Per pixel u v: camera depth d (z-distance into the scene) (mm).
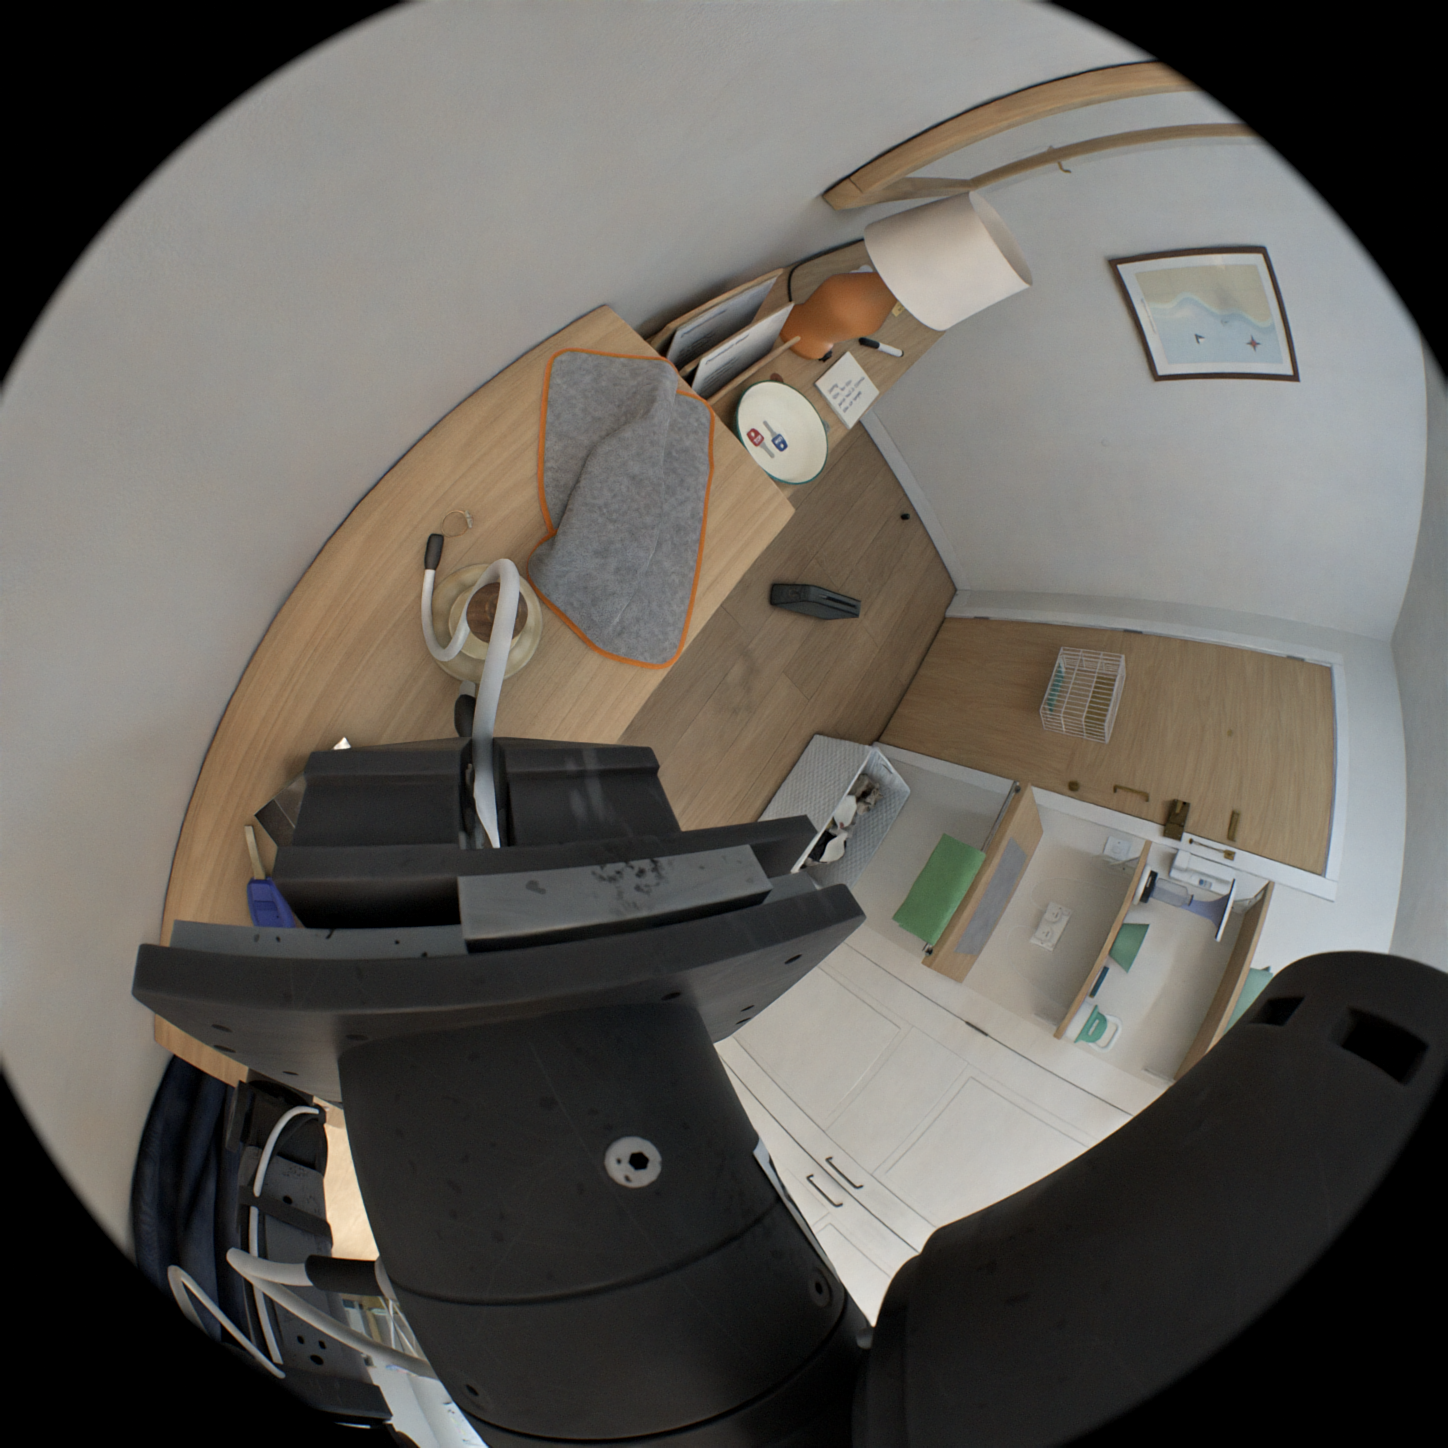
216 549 97
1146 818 1068
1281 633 837
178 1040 131
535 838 58
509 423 248
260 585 154
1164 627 1285
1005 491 1549
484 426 240
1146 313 526
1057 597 1789
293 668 206
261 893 196
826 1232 850
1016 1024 1015
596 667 324
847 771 1616
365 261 57
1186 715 1096
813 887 69
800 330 540
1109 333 684
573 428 271
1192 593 1185
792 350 582
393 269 70
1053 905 1138
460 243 83
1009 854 1133
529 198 81
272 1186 72
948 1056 1091
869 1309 539
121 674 64
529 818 60
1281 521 628
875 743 2089
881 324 488
